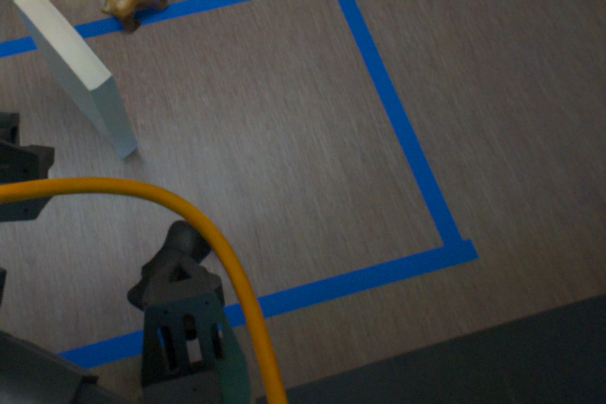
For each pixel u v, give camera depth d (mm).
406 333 603
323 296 618
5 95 712
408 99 706
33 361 218
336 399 538
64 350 599
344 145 684
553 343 556
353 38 740
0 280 226
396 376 546
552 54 729
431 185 664
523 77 717
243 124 695
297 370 590
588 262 630
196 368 377
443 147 682
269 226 647
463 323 607
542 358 551
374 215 651
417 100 706
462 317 609
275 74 721
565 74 718
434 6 757
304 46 736
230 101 707
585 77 716
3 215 347
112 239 643
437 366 549
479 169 671
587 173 669
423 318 609
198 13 756
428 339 601
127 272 629
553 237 641
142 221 650
